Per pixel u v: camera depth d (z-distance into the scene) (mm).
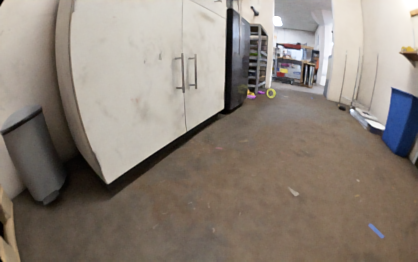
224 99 1091
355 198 395
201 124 983
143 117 501
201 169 613
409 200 236
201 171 602
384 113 1000
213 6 682
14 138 173
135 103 456
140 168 589
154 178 550
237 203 456
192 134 900
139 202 436
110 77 349
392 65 746
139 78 444
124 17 313
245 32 1135
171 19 476
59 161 413
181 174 581
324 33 3933
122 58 365
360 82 1669
